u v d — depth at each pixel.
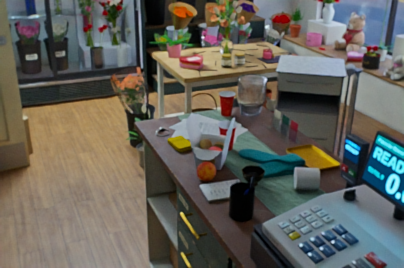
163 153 1.963
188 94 3.505
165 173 2.419
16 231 2.994
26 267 2.690
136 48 5.165
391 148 1.216
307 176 1.670
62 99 5.002
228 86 5.598
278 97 3.381
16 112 3.573
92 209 3.231
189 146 1.989
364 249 1.141
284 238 1.228
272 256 1.229
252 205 1.521
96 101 5.111
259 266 1.303
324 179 1.787
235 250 1.397
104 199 3.347
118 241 2.917
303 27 6.532
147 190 2.414
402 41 4.576
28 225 3.054
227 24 3.759
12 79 3.473
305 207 1.313
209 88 5.506
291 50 5.940
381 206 1.294
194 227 1.736
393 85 4.468
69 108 4.914
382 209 1.281
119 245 2.882
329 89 3.197
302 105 3.385
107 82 5.273
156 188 2.431
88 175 3.653
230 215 1.543
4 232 2.983
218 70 3.594
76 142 4.181
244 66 3.701
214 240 1.567
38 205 3.265
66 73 4.965
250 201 1.505
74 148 4.072
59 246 2.865
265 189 1.713
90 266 2.706
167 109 4.930
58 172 3.688
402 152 1.185
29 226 3.044
